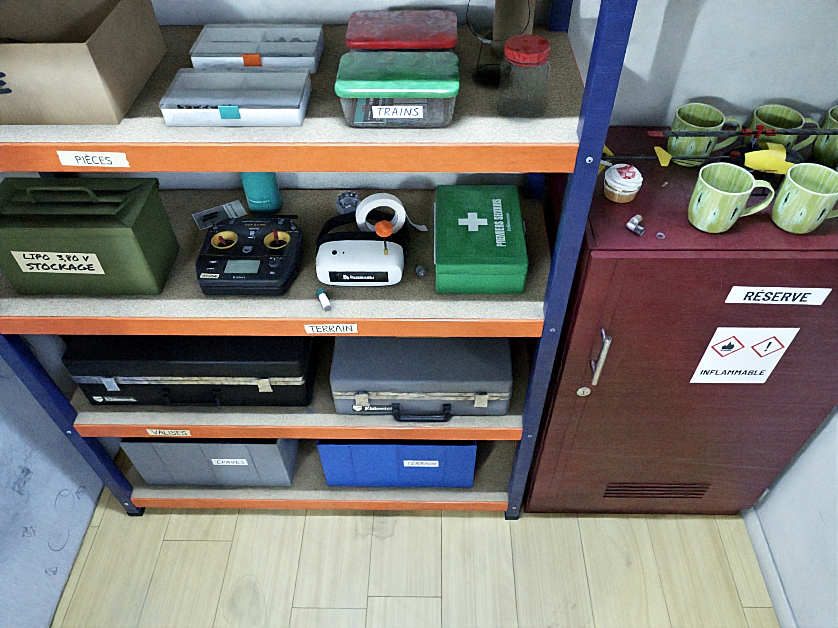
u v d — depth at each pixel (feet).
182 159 2.965
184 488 5.676
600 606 5.277
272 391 4.604
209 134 2.954
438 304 3.866
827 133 3.533
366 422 4.714
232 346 4.502
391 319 3.794
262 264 3.901
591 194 3.078
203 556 5.588
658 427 4.613
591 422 4.576
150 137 2.940
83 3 3.351
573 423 4.589
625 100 4.164
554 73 3.334
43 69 2.814
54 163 2.992
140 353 4.465
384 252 3.824
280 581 5.435
